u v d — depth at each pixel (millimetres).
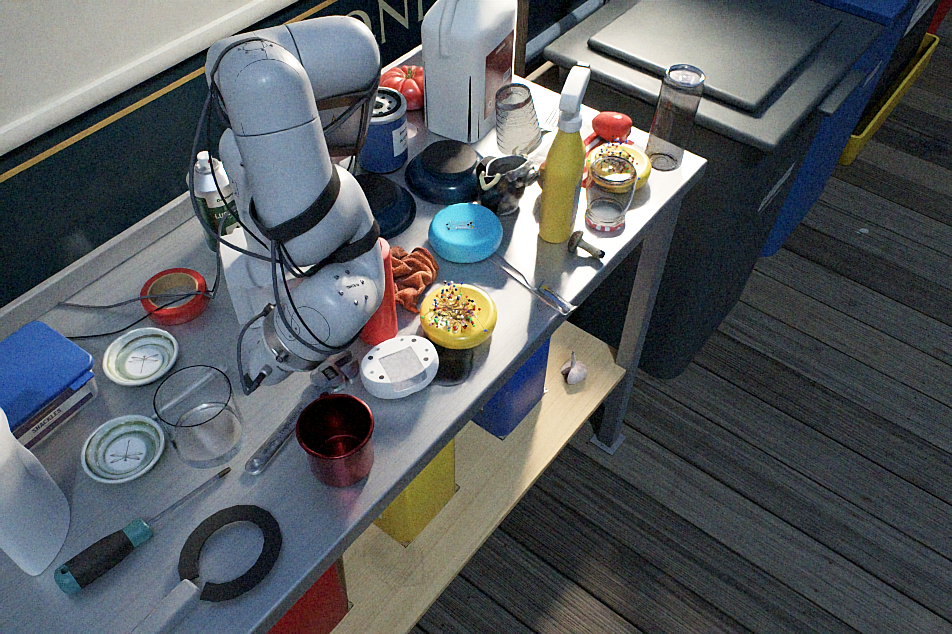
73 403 1009
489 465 1630
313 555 910
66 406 1000
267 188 735
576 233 1216
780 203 2028
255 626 858
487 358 1097
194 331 1121
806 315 2335
